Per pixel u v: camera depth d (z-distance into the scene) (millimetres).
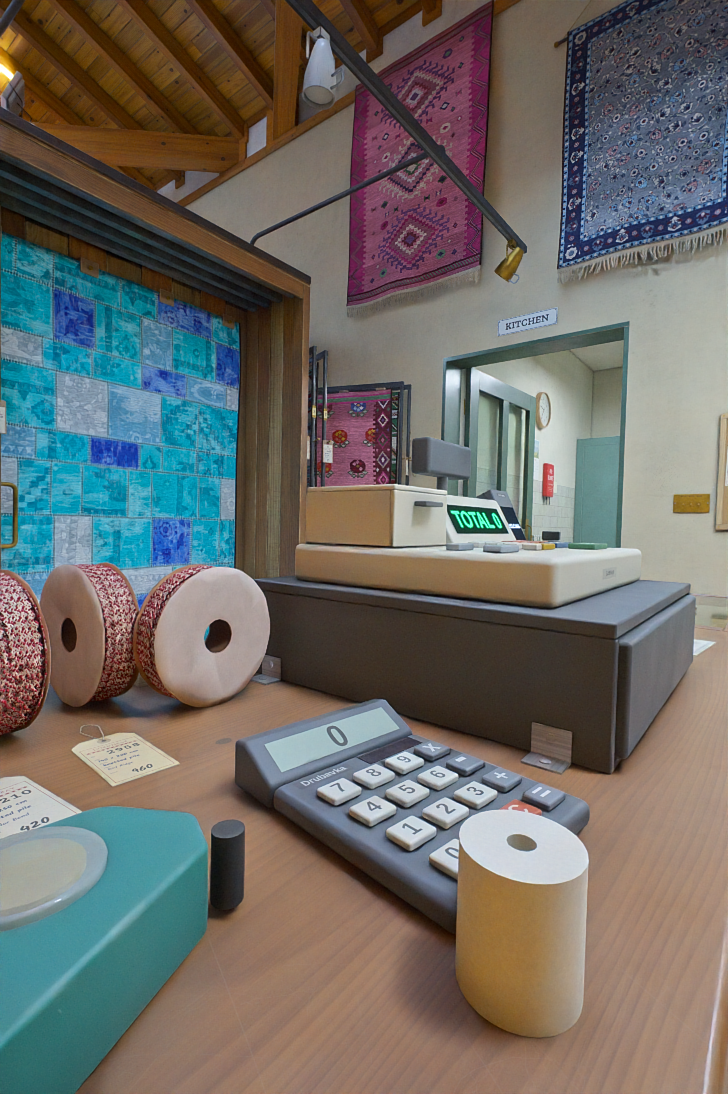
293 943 233
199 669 516
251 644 568
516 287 2982
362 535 592
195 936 228
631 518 2633
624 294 2640
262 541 2705
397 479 3499
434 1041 190
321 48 1436
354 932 240
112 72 4206
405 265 3361
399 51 3445
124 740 442
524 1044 190
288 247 4101
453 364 3318
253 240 2648
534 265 2917
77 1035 169
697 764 422
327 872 281
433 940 237
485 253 3094
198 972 217
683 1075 180
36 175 1730
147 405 2325
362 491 591
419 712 504
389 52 3494
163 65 4068
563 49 2806
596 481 5261
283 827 322
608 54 2627
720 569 2409
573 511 5381
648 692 462
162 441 2389
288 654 613
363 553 582
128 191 1805
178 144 4377
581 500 5344
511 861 203
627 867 291
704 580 2447
